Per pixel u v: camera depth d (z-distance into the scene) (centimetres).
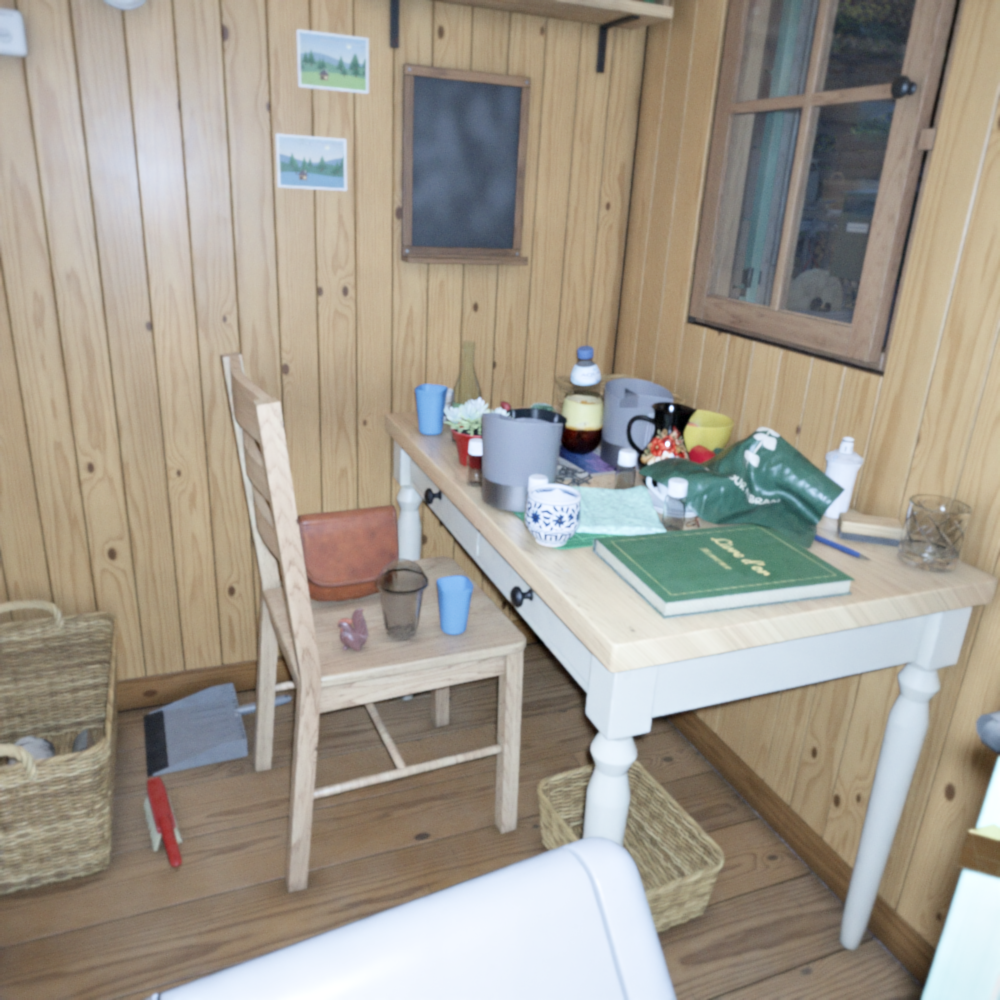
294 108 173.0
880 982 143.7
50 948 141.4
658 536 124.7
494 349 209.0
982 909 33.0
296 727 145.6
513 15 183.0
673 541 123.2
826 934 152.6
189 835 167.2
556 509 120.1
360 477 207.0
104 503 185.9
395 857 164.7
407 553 199.4
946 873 136.5
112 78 159.4
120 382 178.5
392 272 192.8
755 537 126.4
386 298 194.0
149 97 162.7
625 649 99.0
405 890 157.1
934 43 125.7
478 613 167.2
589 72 193.7
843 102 142.7
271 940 145.2
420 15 176.0
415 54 178.2
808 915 156.5
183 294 177.2
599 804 111.2
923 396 132.7
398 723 205.8
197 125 167.4
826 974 144.7
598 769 111.0
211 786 181.0
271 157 174.7
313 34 169.6
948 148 124.9
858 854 144.2
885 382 139.5
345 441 202.3
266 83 169.5
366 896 155.3
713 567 115.1
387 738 166.9
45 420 175.6
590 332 217.3
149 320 176.5
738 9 165.5
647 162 200.2
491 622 164.0
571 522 121.5
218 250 176.9
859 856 143.9
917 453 134.8
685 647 102.6
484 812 177.9
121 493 186.6
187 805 175.1
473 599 172.8
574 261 208.7
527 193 198.1
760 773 179.6
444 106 183.3
